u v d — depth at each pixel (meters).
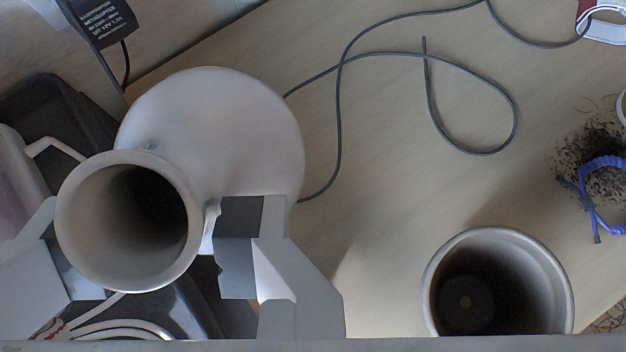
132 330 0.386
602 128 0.481
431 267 0.354
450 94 0.497
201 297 0.409
